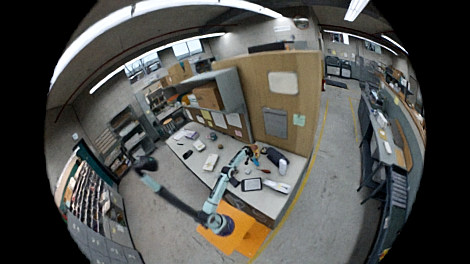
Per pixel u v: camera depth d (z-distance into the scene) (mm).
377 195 764
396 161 425
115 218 1221
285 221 1293
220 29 3500
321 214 1157
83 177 866
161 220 1627
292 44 2499
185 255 1095
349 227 766
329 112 2780
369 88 1879
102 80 1334
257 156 1120
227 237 645
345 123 2264
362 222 670
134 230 1387
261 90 879
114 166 2574
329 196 1299
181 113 4555
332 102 3121
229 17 2379
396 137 566
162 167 2815
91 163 1623
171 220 1624
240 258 1018
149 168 346
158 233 1401
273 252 990
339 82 4228
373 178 873
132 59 1790
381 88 1190
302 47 1901
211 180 1180
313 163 1849
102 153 2342
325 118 2643
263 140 1241
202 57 4396
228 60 883
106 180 2056
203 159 1452
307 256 771
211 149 1561
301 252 855
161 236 1356
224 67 962
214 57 4382
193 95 1204
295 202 1461
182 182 2293
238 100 974
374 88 1692
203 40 4089
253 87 911
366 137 1465
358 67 3700
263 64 722
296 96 712
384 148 675
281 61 625
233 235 651
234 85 895
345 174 1417
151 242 1229
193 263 986
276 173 937
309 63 514
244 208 1254
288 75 656
